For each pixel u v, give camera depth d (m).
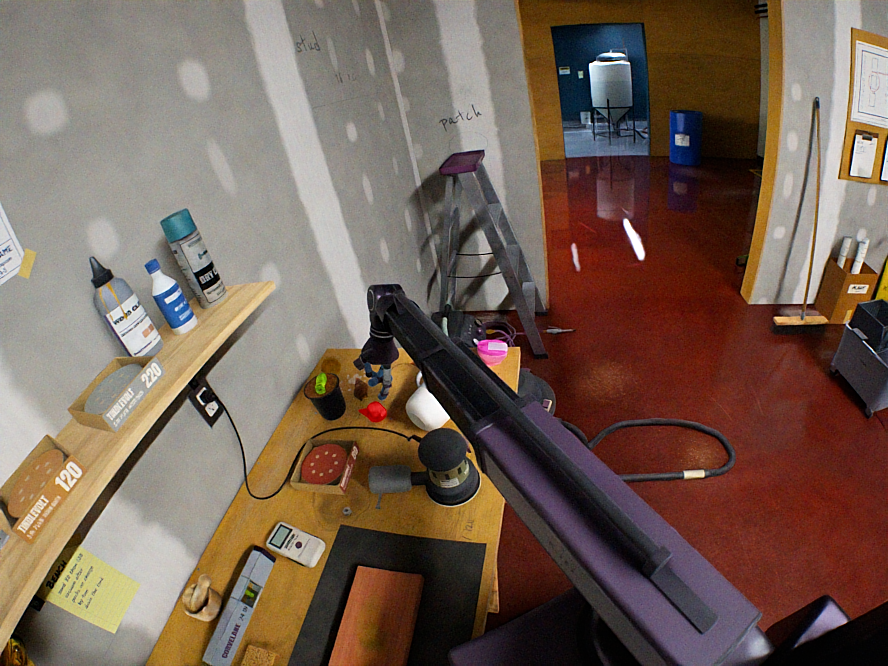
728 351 2.008
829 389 1.541
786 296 2.172
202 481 0.783
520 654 0.352
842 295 1.772
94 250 0.545
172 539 0.669
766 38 3.879
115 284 0.520
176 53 0.651
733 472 1.410
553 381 2.166
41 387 0.441
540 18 5.026
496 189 2.320
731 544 1.161
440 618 0.570
